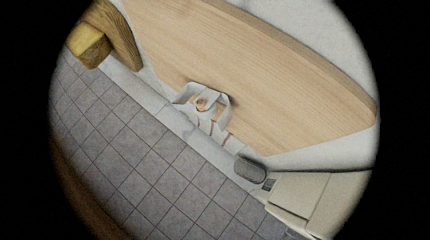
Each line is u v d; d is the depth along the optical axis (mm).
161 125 614
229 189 550
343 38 83
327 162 209
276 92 145
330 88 102
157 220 501
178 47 198
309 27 95
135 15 199
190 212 517
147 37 234
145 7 169
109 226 437
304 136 170
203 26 138
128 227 484
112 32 292
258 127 232
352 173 164
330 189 184
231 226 509
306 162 255
